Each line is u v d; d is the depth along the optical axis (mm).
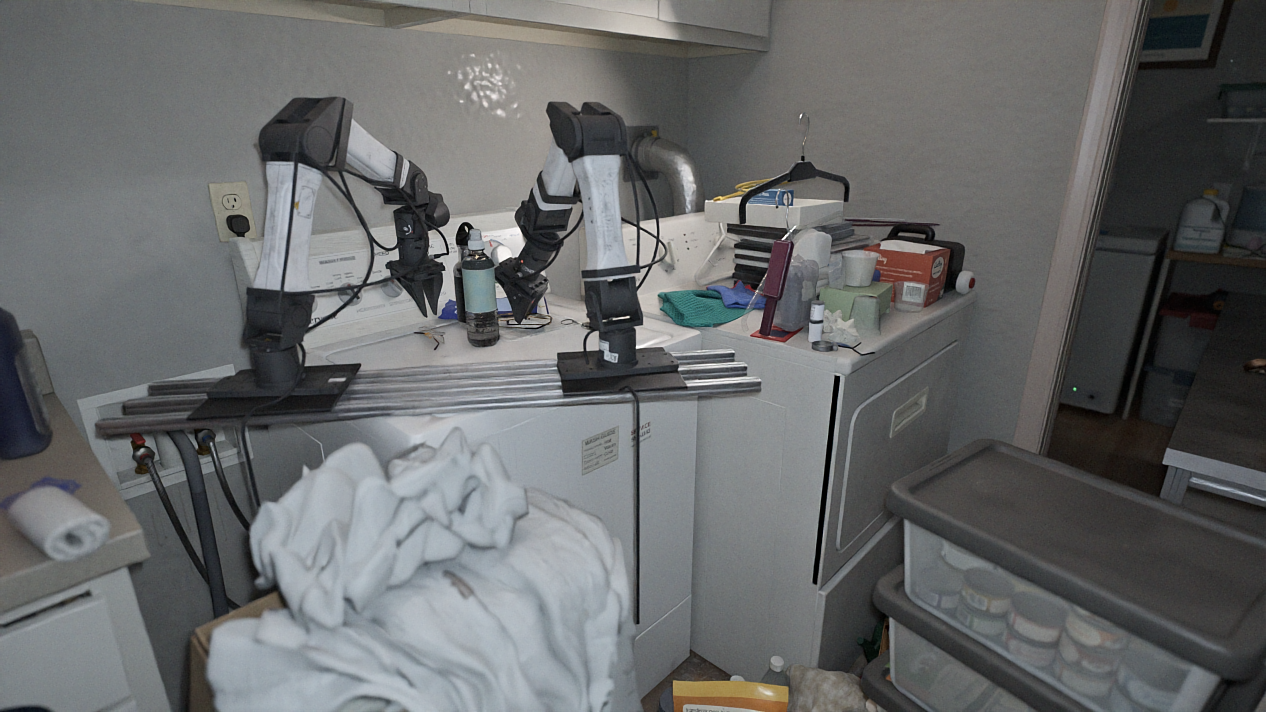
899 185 1839
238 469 1447
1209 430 1312
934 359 1591
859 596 1556
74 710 763
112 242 1197
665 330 1414
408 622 671
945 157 1741
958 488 990
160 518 1357
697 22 1711
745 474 1451
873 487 1479
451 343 1332
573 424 1191
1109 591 758
